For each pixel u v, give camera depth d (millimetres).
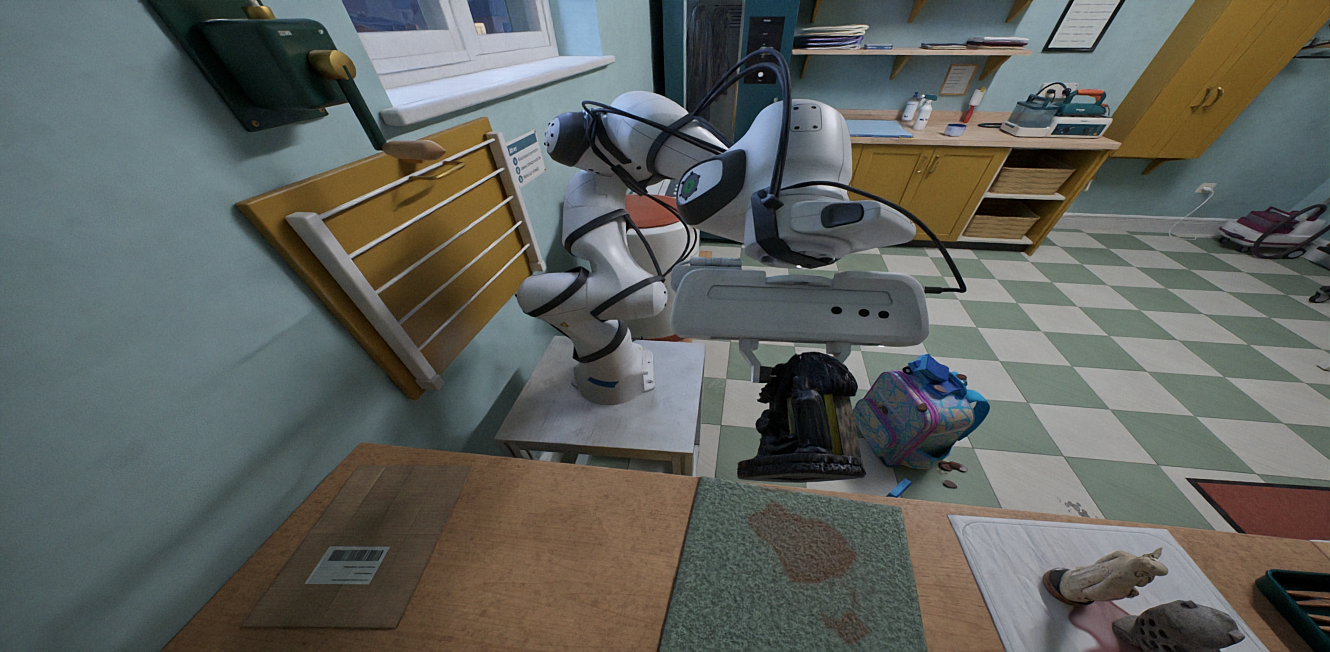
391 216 701
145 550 457
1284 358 2070
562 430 908
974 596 519
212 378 499
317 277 589
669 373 1052
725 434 1706
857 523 590
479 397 1053
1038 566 547
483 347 1044
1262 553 559
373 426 740
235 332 516
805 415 284
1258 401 1841
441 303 846
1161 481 1527
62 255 377
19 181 350
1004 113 2789
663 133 559
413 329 780
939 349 2136
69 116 372
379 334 705
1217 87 2372
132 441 437
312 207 571
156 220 435
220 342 502
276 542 576
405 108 687
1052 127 2415
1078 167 2579
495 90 907
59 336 381
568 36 1555
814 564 547
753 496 624
